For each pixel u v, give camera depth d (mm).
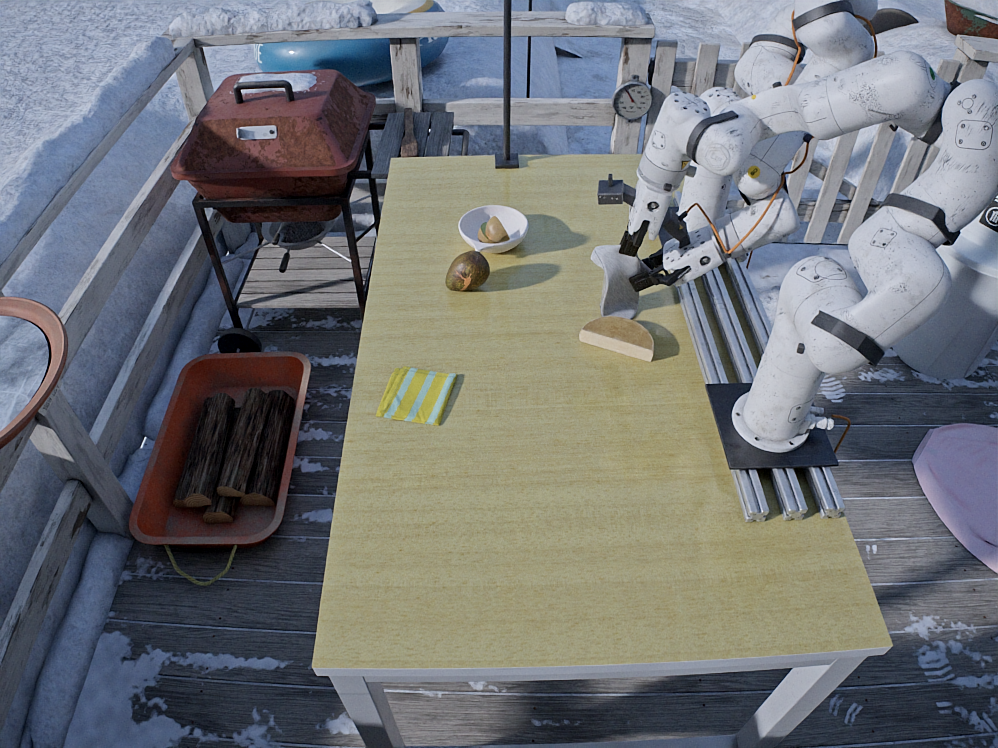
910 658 1671
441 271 1483
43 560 1555
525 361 1297
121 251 1912
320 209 2053
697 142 1027
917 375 2354
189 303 2558
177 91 2897
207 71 2377
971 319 2126
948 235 819
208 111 1903
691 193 1425
